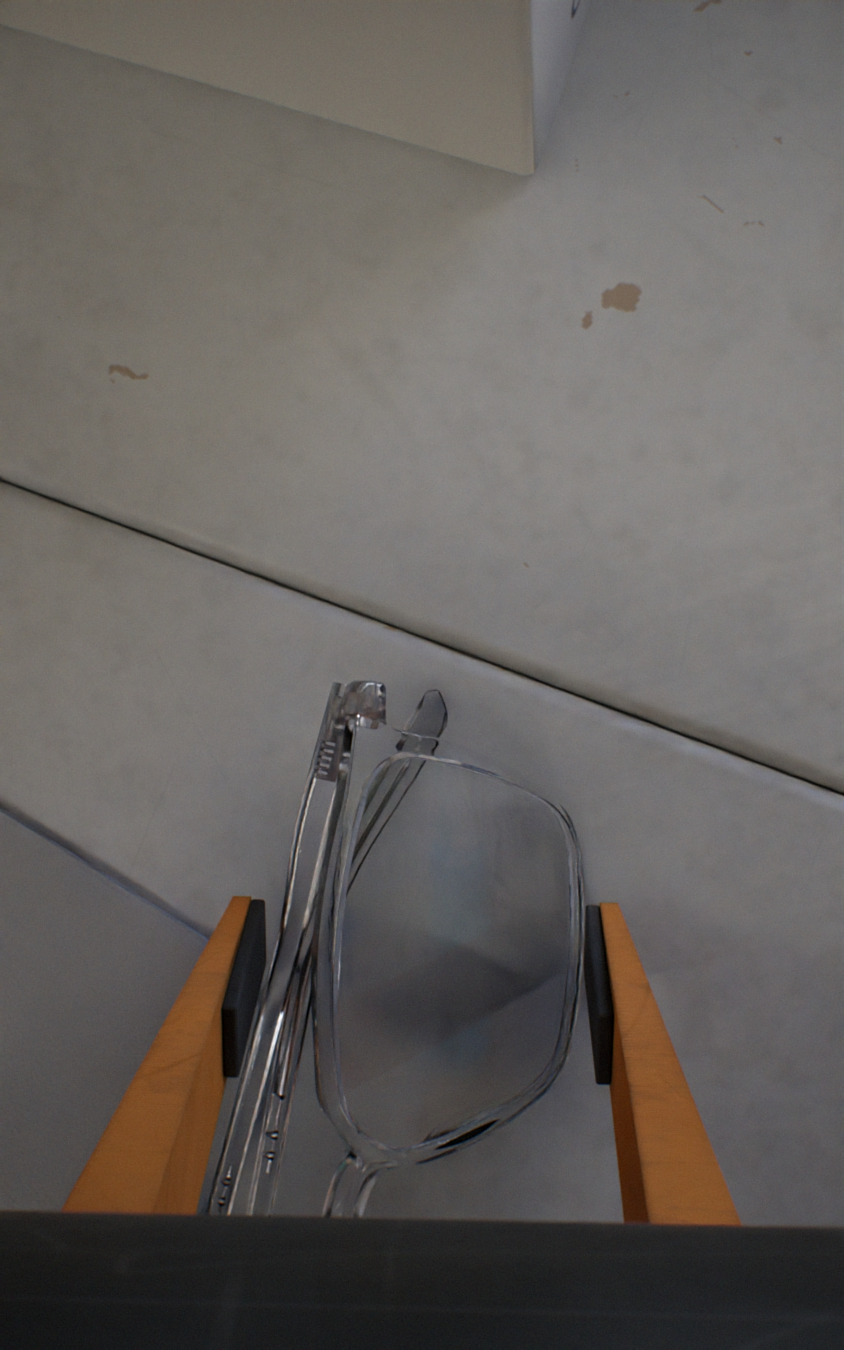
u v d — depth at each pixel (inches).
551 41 9.90
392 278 11.06
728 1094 10.52
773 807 10.64
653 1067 8.47
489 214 11.06
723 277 10.93
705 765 10.69
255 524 10.99
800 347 10.86
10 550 11.07
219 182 11.18
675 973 10.60
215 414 11.06
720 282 10.93
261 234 11.14
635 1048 8.65
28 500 11.11
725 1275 4.31
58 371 11.15
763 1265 4.36
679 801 10.68
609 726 10.75
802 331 10.87
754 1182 10.47
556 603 10.83
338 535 10.95
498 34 9.15
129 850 10.87
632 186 11.01
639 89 11.06
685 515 10.82
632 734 10.74
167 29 10.49
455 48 9.48
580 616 10.81
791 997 10.55
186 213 11.18
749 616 10.75
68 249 11.21
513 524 10.88
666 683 10.75
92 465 11.08
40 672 10.99
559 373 10.94
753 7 11.06
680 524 10.82
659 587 10.80
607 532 10.84
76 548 11.04
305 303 11.08
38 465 11.10
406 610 10.89
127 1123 7.94
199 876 10.83
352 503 10.96
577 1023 10.61
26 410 11.14
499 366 10.97
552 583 10.84
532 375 10.95
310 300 11.08
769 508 10.79
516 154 10.67
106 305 11.16
